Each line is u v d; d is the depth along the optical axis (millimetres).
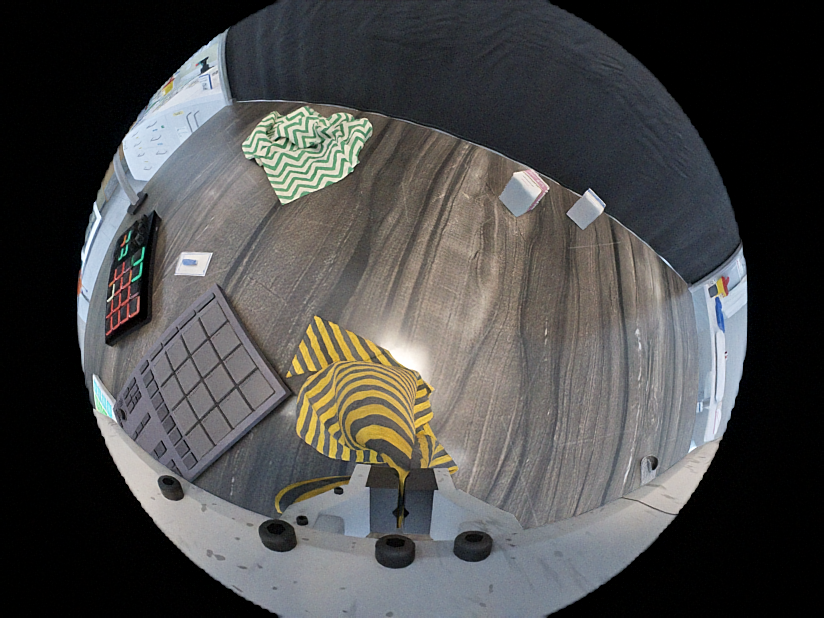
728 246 279
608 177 432
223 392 231
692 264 464
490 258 391
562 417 320
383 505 60
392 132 471
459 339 336
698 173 238
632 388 357
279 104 475
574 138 393
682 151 237
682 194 330
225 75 362
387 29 288
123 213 1182
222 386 233
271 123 407
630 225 506
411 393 188
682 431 345
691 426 355
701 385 1298
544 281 395
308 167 399
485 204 432
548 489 279
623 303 420
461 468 278
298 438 261
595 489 283
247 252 328
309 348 297
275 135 391
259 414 234
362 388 147
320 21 259
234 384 238
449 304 351
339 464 259
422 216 397
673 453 321
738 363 656
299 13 220
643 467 299
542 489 278
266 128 395
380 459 265
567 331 370
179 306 281
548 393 329
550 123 390
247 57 327
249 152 393
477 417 304
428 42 306
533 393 326
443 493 59
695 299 1268
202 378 231
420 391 286
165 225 317
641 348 392
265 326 299
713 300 908
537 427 310
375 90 435
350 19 262
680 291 504
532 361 342
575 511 267
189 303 286
